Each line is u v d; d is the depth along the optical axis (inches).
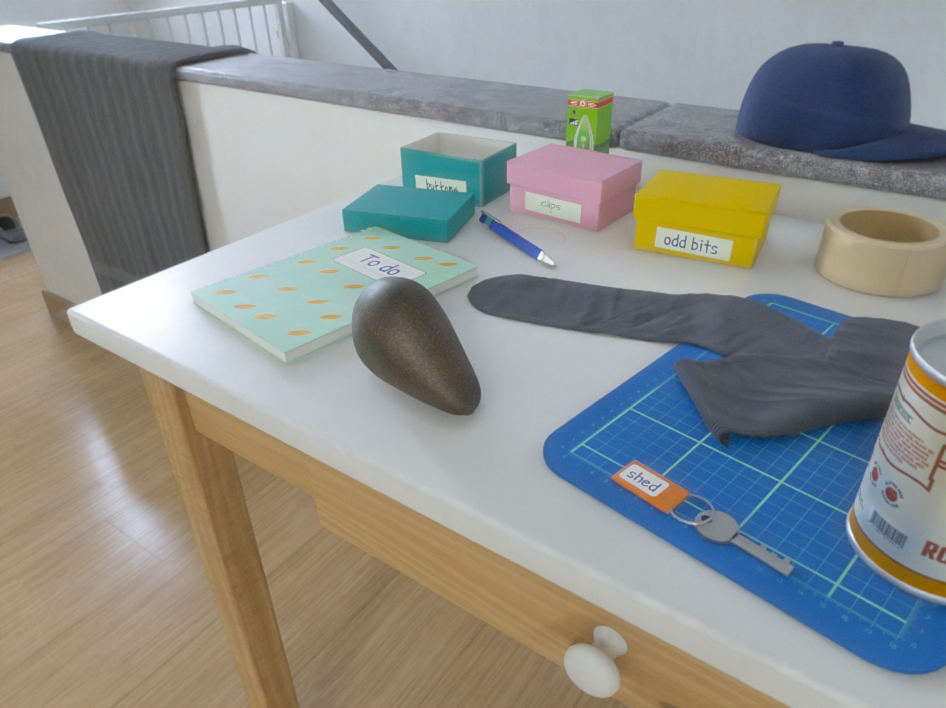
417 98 38.78
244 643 31.47
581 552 13.84
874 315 21.74
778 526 14.16
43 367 75.03
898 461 12.15
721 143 30.06
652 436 16.70
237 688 42.99
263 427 18.62
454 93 39.72
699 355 19.73
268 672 33.26
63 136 62.60
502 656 44.50
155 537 53.78
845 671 11.56
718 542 13.78
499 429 17.24
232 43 109.01
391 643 45.46
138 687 43.17
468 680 43.14
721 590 13.00
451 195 29.22
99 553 52.51
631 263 25.36
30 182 72.90
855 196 28.18
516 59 81.89
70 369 74.59
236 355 20.45
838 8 61.57
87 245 69.79
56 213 72.56
